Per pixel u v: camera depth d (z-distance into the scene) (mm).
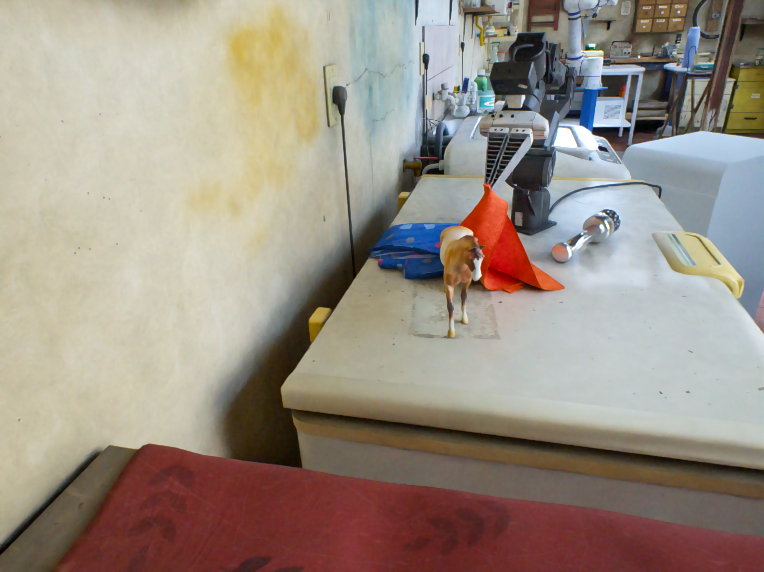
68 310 484
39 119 440
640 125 7060
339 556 405
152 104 575
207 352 719
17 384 438
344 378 681
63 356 482
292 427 1041
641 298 848
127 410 571
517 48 884
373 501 451
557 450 621
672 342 730
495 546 400
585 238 1007
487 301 857
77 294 493
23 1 419
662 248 1024
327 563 399
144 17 554
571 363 693
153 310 602
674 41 6565
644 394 631
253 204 817
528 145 894
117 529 429
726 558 382
